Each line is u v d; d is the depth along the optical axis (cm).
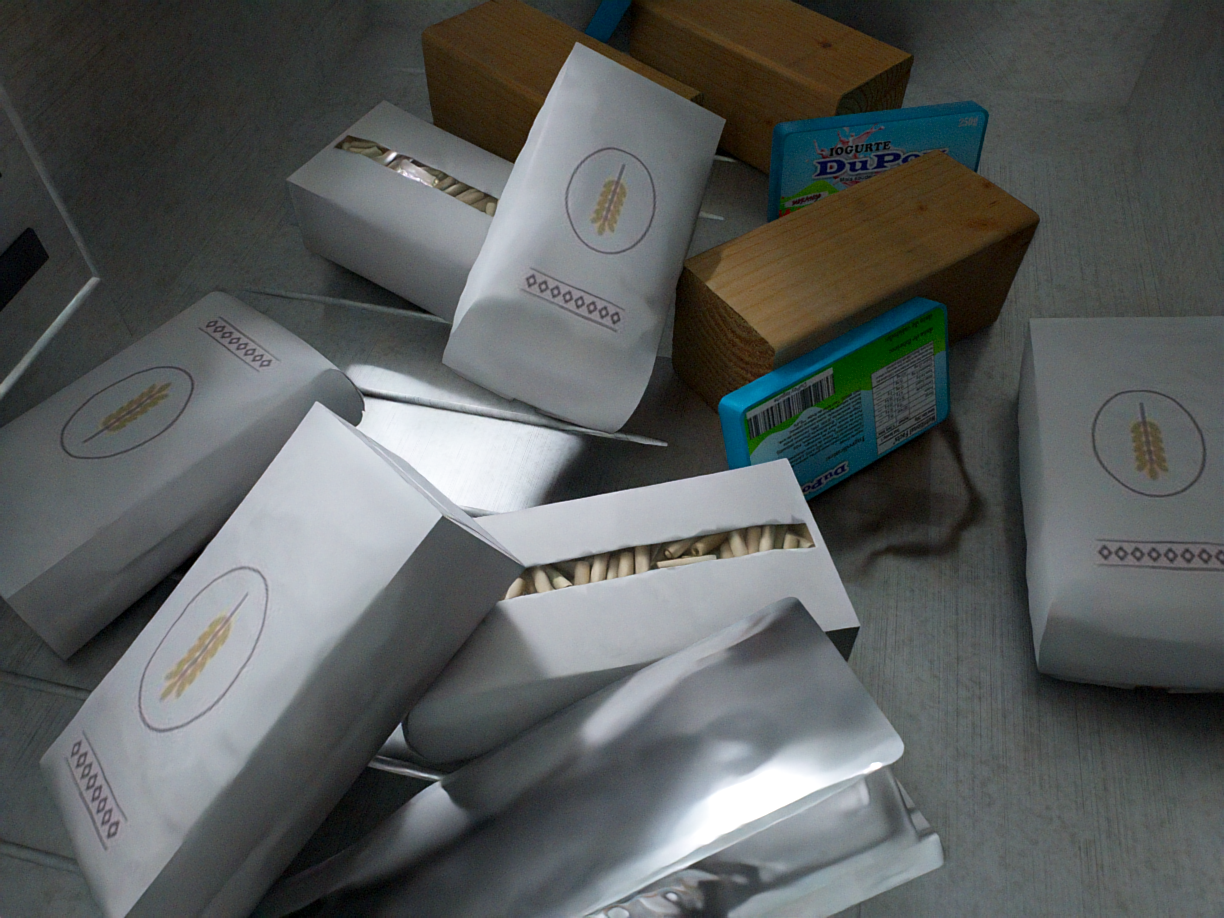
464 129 75.0
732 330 54.0
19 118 52.5
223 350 53.2
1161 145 71.4
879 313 54.8
